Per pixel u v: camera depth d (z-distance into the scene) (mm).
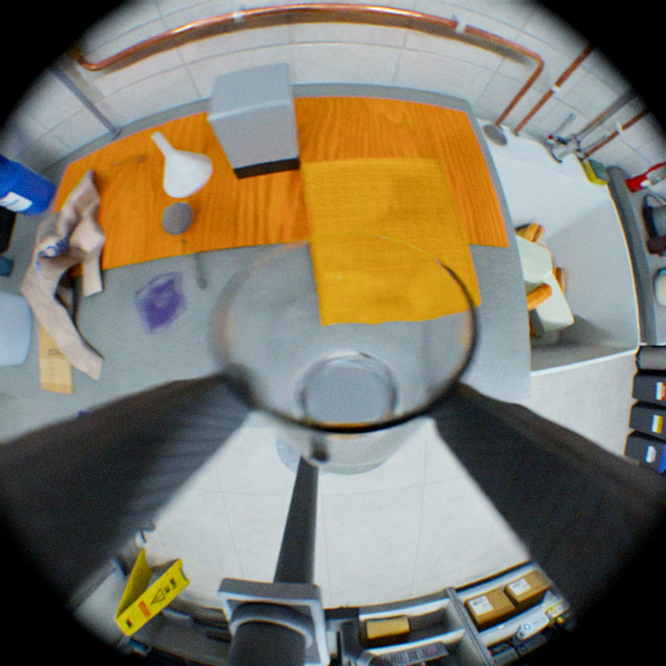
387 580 1125
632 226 367
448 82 313
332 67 303
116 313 300
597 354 401
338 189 297
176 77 263
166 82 266
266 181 313
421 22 196
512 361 311
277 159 282
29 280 284
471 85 307
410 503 1165
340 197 296
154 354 299
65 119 231
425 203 301
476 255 319
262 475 1157
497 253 320
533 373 352
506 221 324
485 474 51
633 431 1218
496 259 320
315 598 208
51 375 285
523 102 309
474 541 1153
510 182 461
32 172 232
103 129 310
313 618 201
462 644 684
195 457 52
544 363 406
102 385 293
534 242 615
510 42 175
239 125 210
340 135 321
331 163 294
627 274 391
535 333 620
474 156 327
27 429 601
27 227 302
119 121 310
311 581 356
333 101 326
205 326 303
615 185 385
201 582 1084
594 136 312
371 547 1142
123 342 298
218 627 856
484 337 312
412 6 170
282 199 312
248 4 162
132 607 606
